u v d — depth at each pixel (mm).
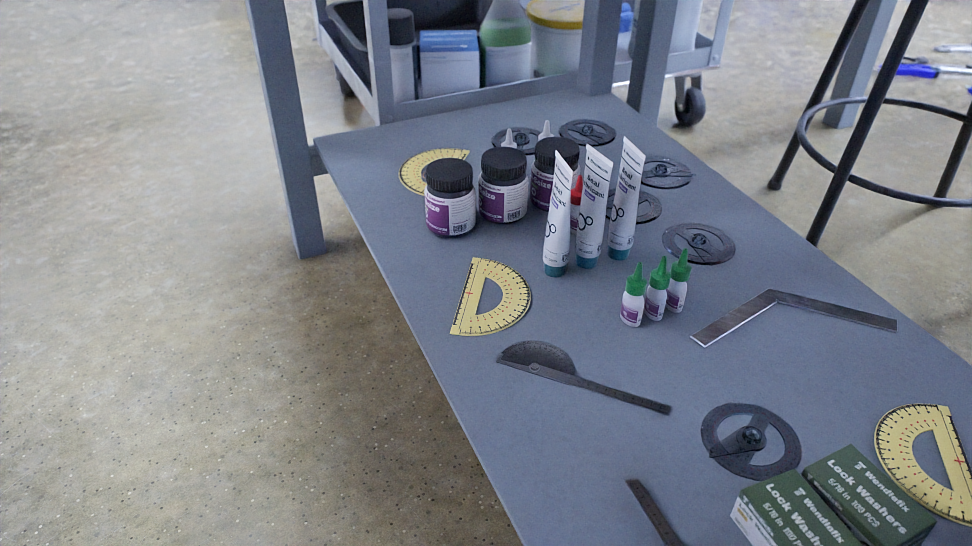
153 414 1030
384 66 1320
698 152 1626
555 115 1298
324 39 1688
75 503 918
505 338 851
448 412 1037
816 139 1677
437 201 969
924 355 835
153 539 880
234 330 1166
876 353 837
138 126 1703
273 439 998
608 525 662
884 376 809
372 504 920
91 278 1265
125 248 1334
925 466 715
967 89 1895
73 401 1048
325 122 1725
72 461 967
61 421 1019
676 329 866
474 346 841
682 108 1691
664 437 740
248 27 2202
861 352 838
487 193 1003
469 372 809
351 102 1809
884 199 1481
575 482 698
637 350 838
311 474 954
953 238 1377
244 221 1404
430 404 1049
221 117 1741
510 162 987
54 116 1739
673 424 754
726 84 1908
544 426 750
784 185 1520
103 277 1268
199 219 1408
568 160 1004
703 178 1134
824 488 647
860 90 1665
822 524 617
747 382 800
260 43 1058
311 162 1211
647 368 815
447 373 807
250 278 1269
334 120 1733
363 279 1269
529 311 889
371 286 1254
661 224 1035
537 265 960
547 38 1490
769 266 962
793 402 778
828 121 1731
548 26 1474
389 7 1748
